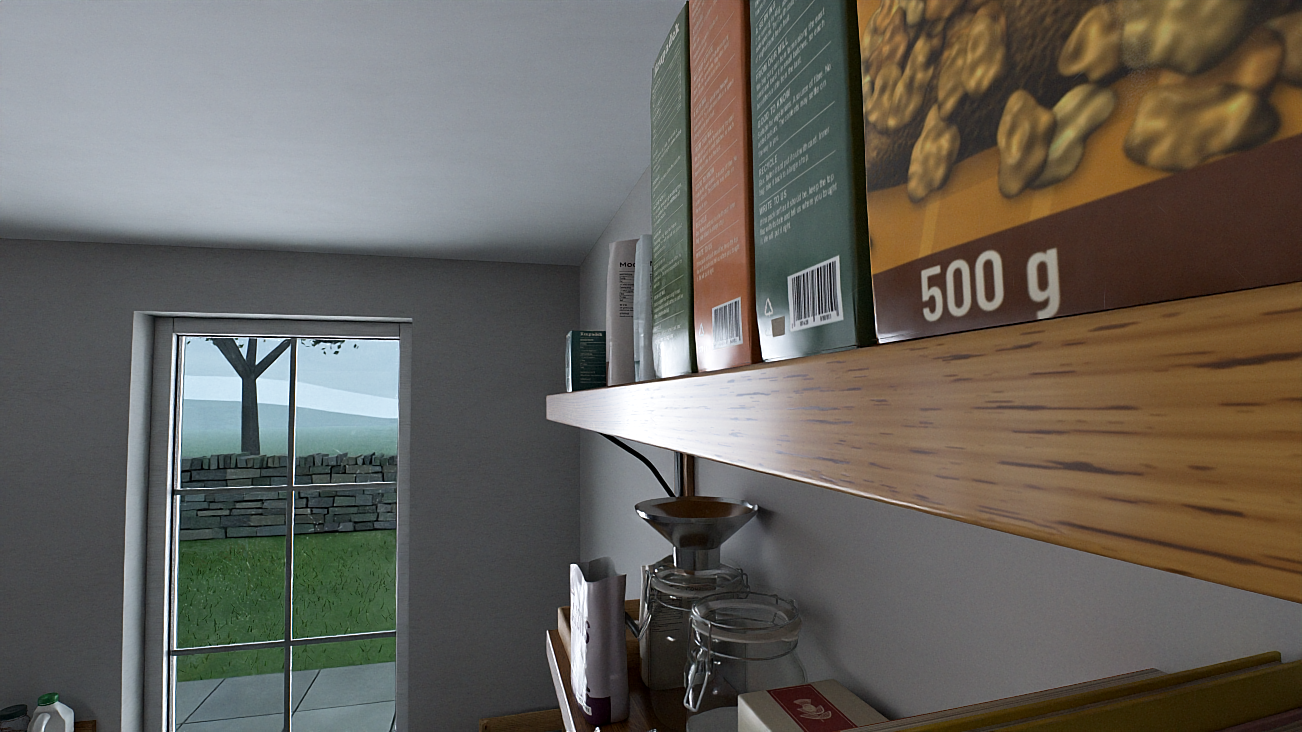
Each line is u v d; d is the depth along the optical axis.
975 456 0.114
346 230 1.502
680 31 0.329
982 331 0.114
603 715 0.626
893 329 0.150
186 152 1.021
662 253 0.357
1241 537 0.073
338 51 0.736
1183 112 0.086
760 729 0.419
